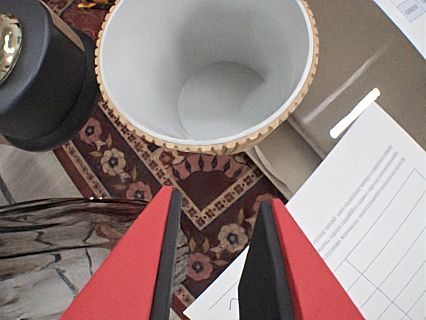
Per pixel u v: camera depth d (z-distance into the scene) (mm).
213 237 993
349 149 244
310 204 243
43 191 1086
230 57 258
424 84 262
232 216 995
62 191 1077
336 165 244
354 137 245
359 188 241
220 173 1017
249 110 256
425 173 235
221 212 1001
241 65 261
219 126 257
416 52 267
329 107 270
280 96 220
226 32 226
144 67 205
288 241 53
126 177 1049
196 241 997
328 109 270
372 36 274
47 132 252
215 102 260
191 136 258
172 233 53
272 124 144
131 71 189
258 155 939
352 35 276
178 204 60
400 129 242
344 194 241
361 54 273
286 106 144
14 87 197
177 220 56
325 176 244
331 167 244
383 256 232
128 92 179
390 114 263
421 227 230
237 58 257
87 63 258
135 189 1041
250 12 195
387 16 275
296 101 144
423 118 259
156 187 1034
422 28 250
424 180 235
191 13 203
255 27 207
